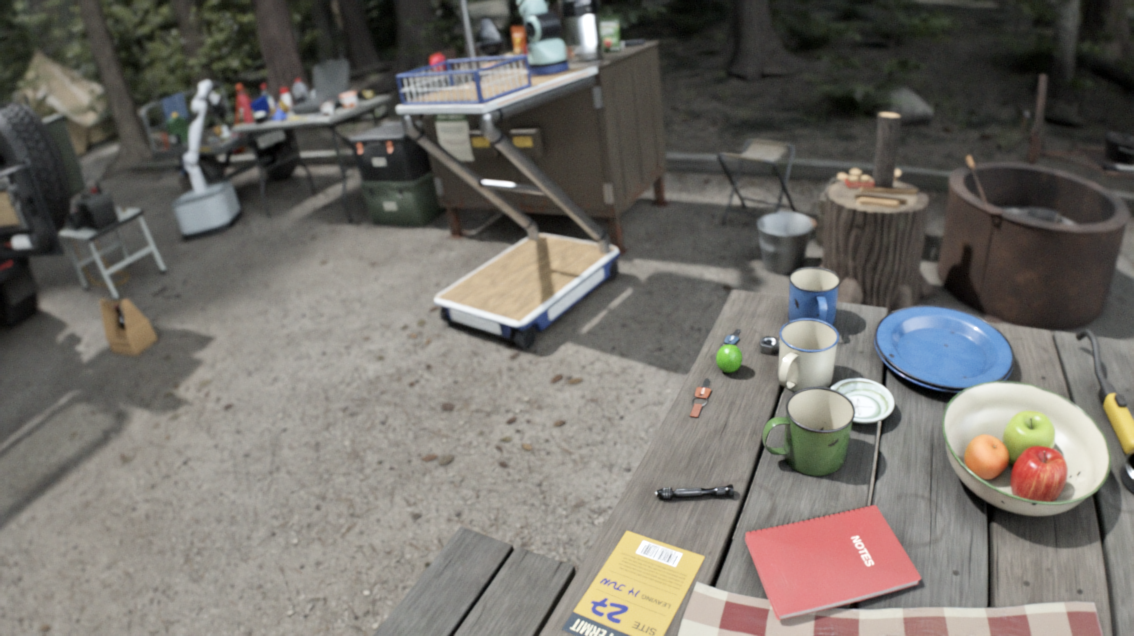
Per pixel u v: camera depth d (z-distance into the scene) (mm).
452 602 981
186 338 2915
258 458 2029
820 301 965
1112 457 645
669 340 2384
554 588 989
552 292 2540
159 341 2926
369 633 1388
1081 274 1912
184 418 2286
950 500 660
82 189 2792
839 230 2231
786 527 662
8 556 1601
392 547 1637
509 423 2069
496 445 1971
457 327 2672
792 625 563
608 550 688
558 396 2167
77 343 3050
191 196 4349
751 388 911
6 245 2453
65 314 3468
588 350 2395
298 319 2933
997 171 2473
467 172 2560
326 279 3312
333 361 2548
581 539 1601
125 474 1992
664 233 3263
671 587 630
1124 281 2250
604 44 2948
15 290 3168
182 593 1505
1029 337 903
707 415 873
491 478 1847
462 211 3956
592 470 1828
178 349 2817
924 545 614
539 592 985
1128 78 4511
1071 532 571
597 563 674
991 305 2177
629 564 666
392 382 2362
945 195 3299
